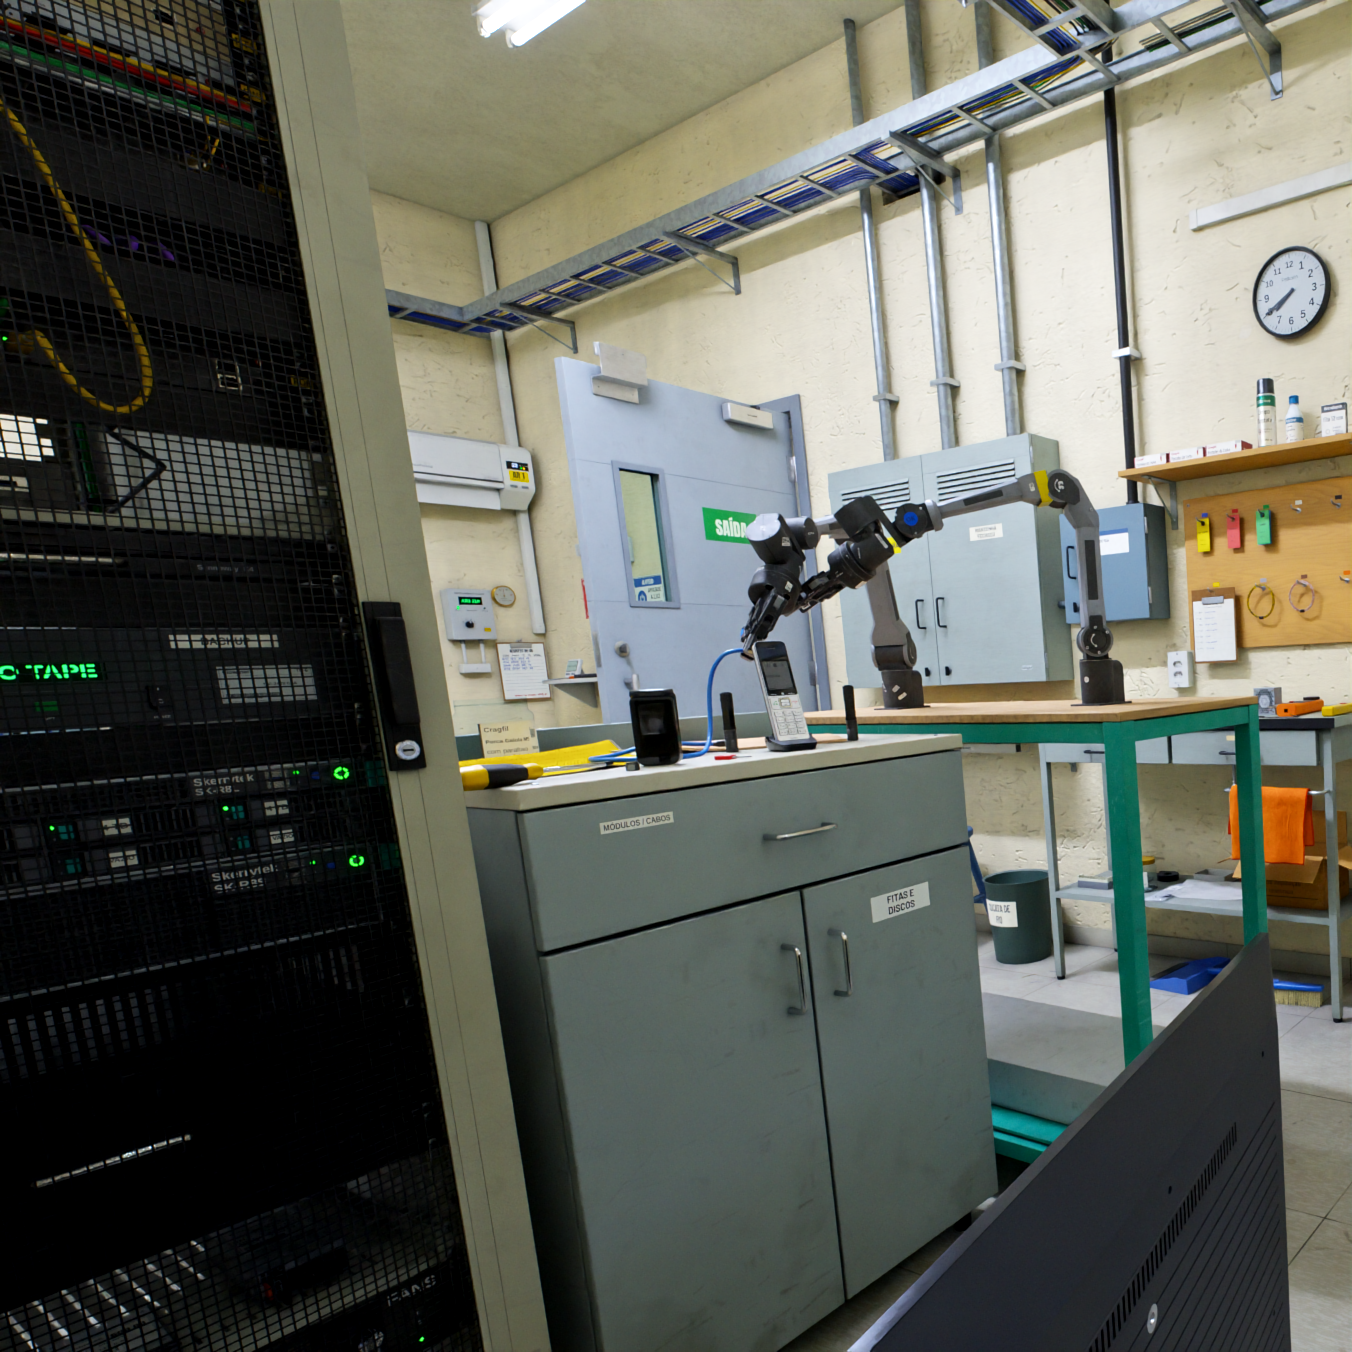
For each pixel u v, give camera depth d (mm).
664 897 1241
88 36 785
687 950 1270
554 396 4767
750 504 3799
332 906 940
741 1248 1349
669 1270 1260
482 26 3028
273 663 961
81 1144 794
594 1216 1177
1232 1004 886
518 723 1376
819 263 3767
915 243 3519
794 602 1638
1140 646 3291
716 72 3716
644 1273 1232
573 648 5006
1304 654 2998
